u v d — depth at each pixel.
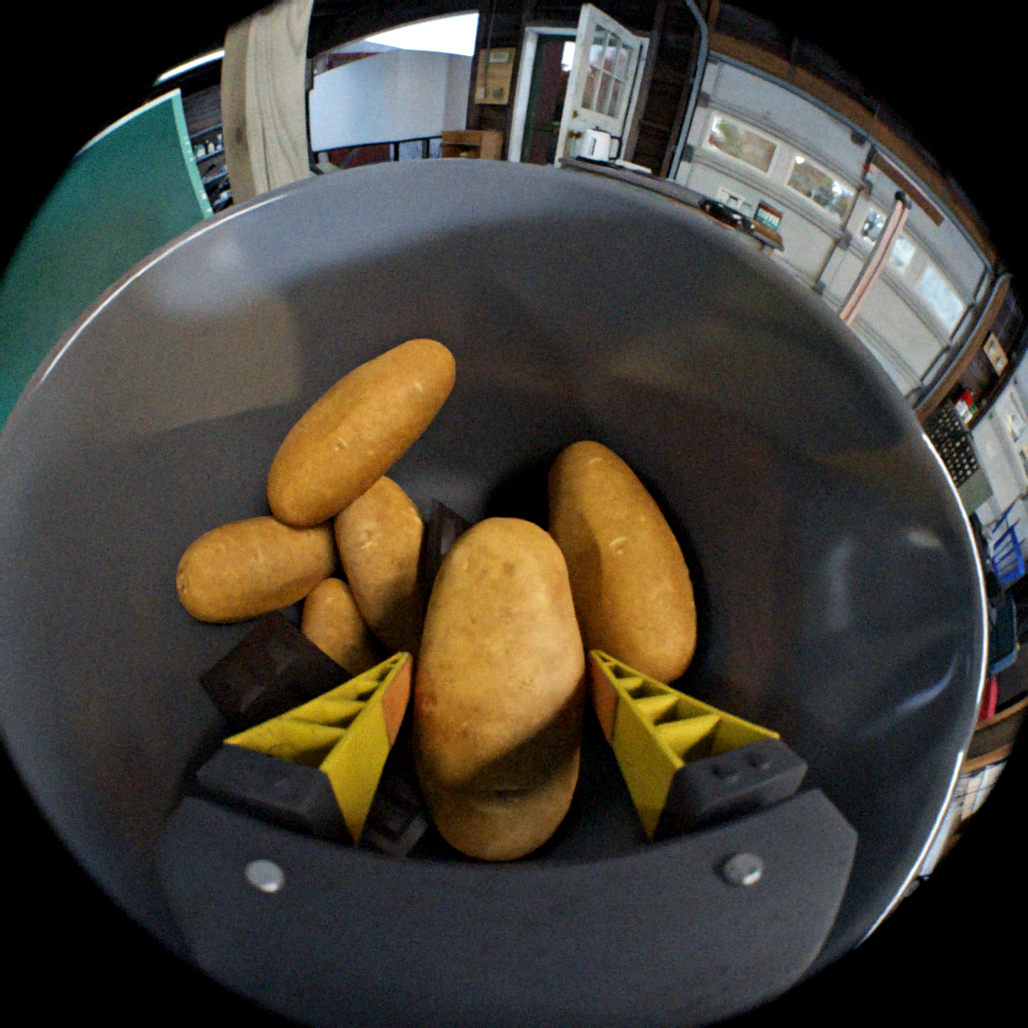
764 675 0.099
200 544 0.139
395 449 0.190
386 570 0.192
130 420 0.108
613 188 0.122
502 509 0.302
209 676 0.130
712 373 0.141
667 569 0.139
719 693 0.115
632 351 0.171
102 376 0.083
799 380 0.103
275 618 0.167
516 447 0.265
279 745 0.063
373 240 0.155
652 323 0.154
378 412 0.177
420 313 0.196
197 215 0.342
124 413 0.103
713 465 0.152
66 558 0.068
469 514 0.300
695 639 0.133
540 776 0.094
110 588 0.093
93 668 0.065
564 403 0.219
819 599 0.091
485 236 0.159
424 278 0.179
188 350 0.128
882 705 0.051
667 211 0.116
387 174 0.126
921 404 1.497
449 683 0.103
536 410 0.235
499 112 1.857
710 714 0.070
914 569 0.061
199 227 0.094
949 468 0.877
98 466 0.091
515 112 1.760
